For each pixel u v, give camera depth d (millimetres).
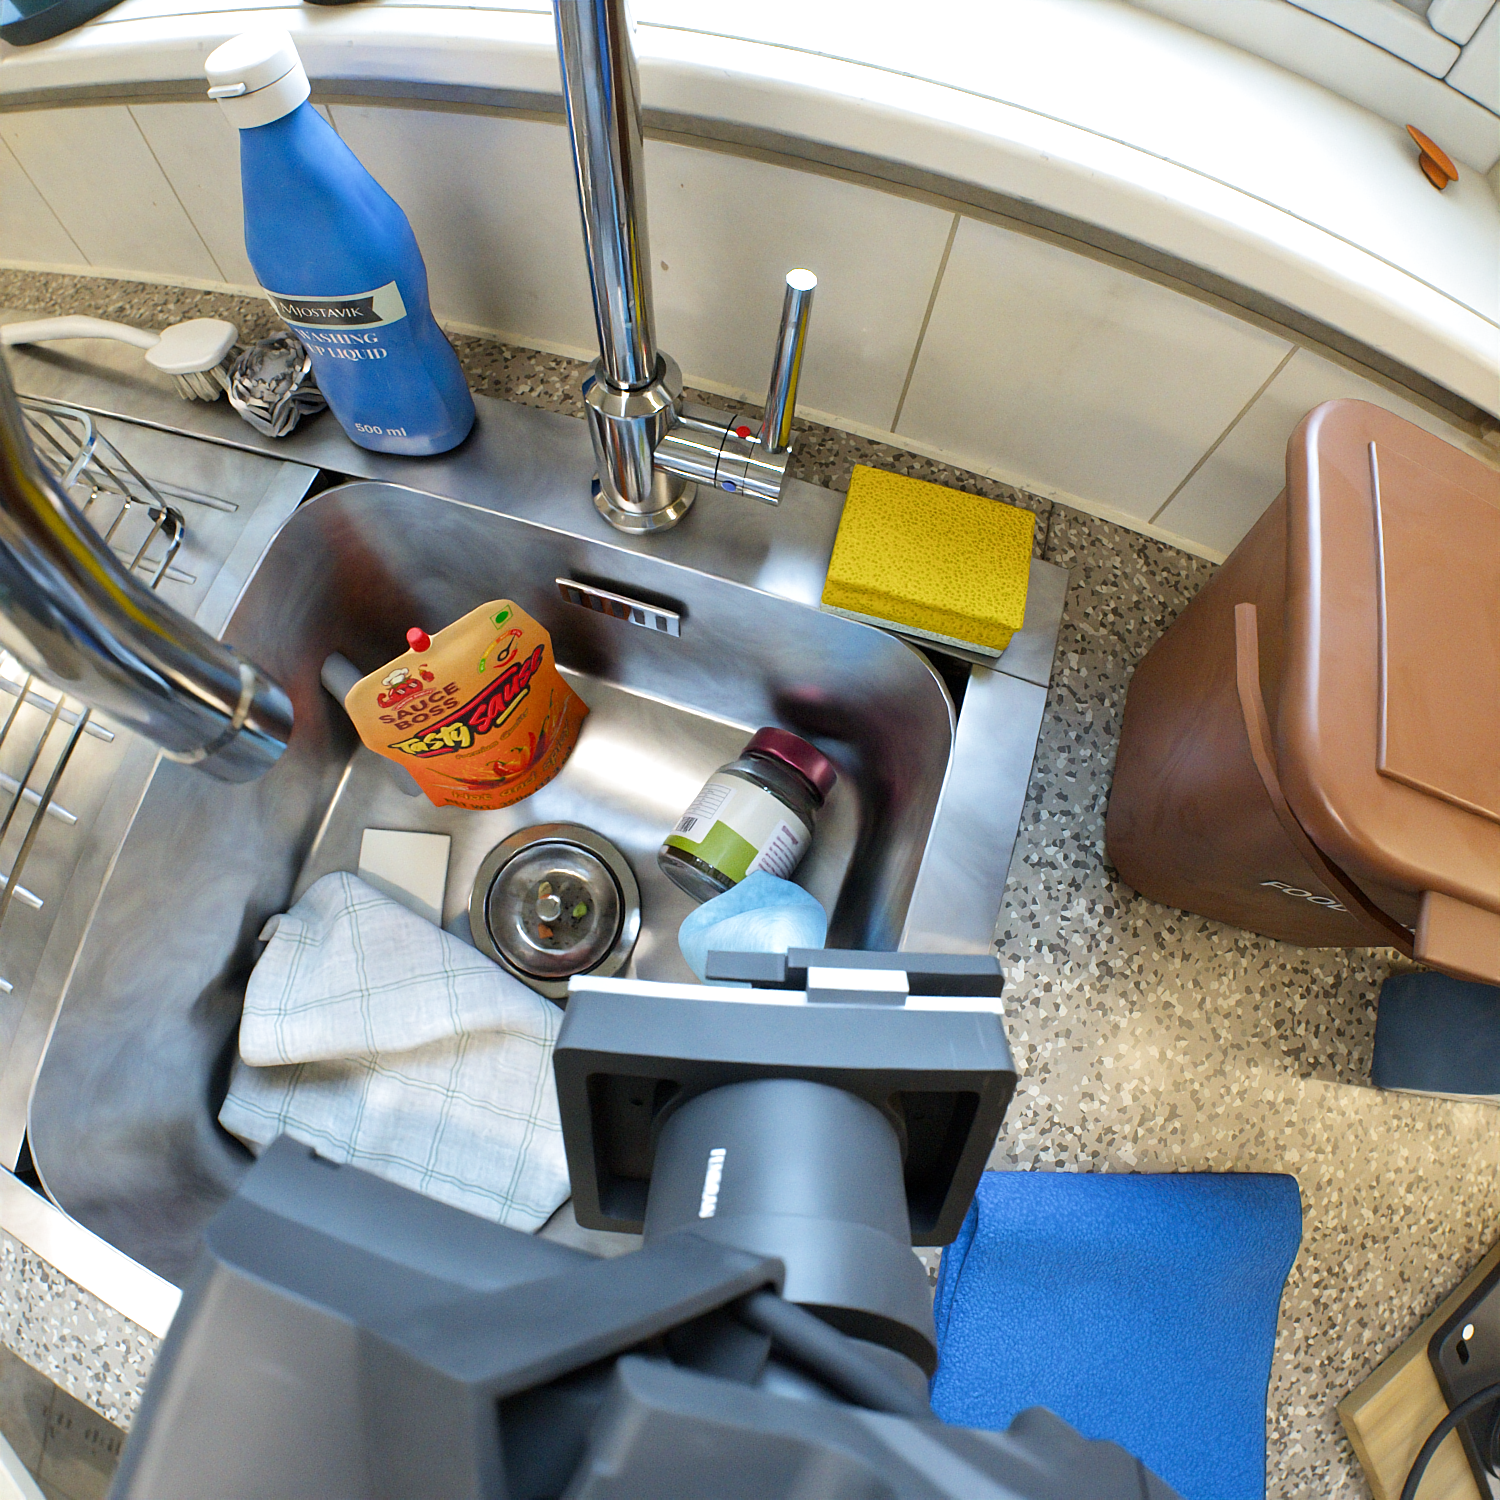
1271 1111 326
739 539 398
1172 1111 326
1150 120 245
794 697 487
